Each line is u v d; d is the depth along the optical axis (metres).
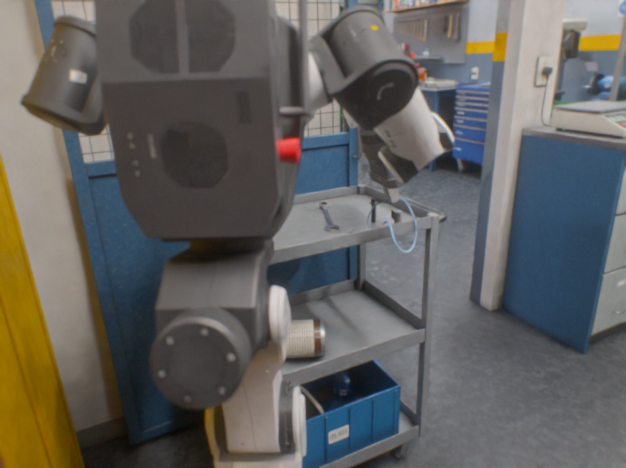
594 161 1.921
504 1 2.081
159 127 0.554
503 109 2.193
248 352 0.581
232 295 0.605
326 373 1.313
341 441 1.479
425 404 1.542
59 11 1.297
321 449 1.451
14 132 1.337
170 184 0.579
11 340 0.916
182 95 0.539
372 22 0.676
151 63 0.532
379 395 1.491
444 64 5.870
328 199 1.597
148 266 1.551
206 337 0.548
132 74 0.534
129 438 1.701
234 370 0.551
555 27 2.106
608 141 1.855
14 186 1.377
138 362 1.638
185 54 0.530
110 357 1.664
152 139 0.559
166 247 1.558
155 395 1.707
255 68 0.528
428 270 1.367
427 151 0.834
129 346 1.606
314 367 1.287
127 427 1.683
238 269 0.629
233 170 0.570
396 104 0.669
